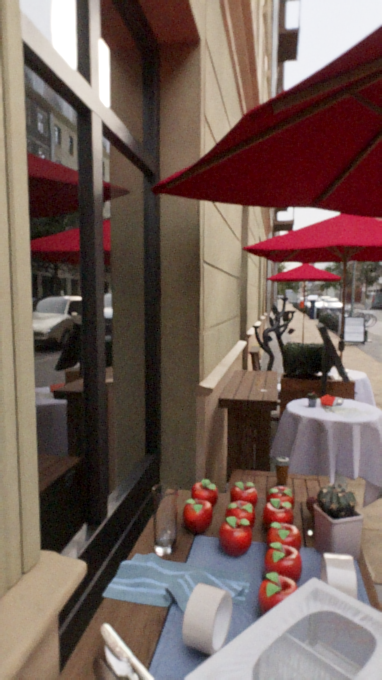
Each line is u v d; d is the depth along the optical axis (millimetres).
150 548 1010
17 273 702
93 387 1594
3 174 666
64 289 2824
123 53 2300
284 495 1138
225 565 942
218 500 1250
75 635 1452
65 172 2740
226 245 3433
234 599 828
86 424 1615
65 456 2949
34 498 769
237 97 3974
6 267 678
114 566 1795
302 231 4644
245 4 3132
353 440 2680
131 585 877
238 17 3137
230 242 3707
